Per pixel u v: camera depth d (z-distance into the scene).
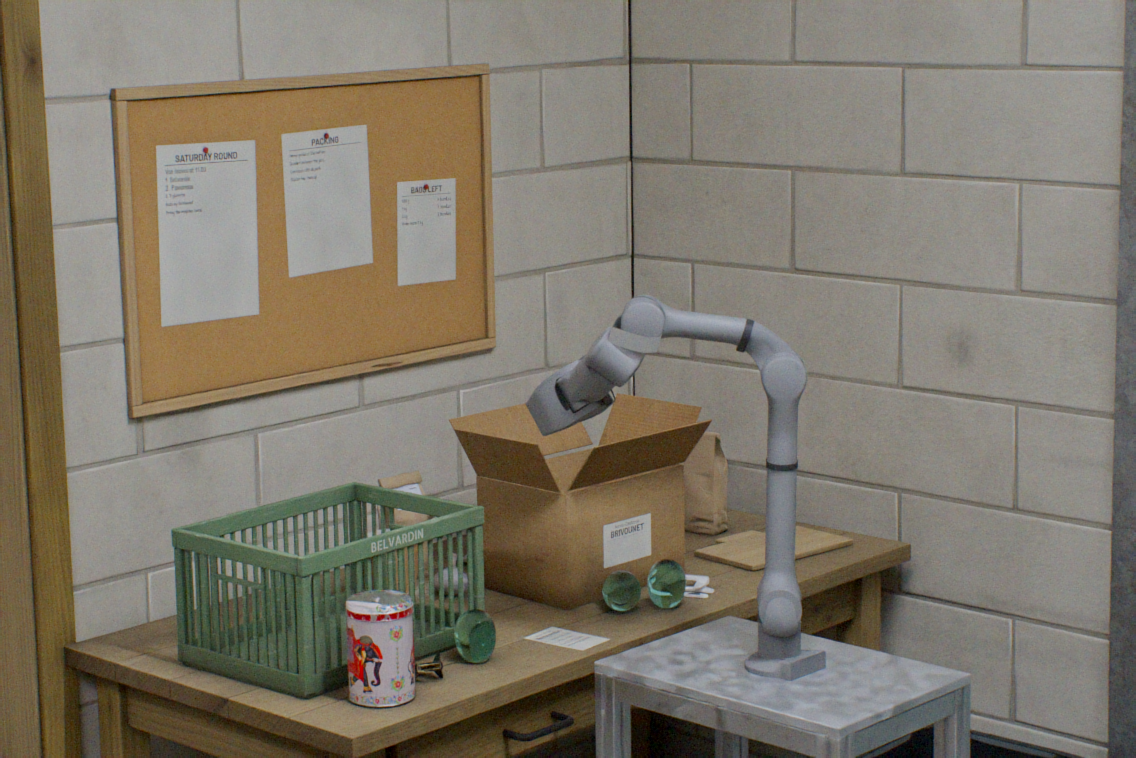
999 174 4.073
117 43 3.708
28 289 3.613
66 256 3.679
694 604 3.894
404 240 4.206
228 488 3.976
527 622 3.809
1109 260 3.949
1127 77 3.794
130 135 3.735
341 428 4.154
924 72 4.150
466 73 4.267
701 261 4.573
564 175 4.518
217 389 3.921
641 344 3.396
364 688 3.391
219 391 3.916
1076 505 4.062
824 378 4.404
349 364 4.135
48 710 3.728
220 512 3.968
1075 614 4.095
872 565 4.180
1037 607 4.147
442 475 4.358
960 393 4.194
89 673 3.800
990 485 4.178
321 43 4.022
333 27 4.039
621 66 4.608
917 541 4.305
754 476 4.554
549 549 3.884
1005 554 4.177
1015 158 4.047
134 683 3.615
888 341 4.287
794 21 4.335
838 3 4.257
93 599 3.790
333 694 3.460
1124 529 3.917
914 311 4.236
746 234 4.482
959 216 4.142
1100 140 3.929
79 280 3.702
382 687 3.386
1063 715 4.142
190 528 3.601
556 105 4.480
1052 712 4.157
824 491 4.439
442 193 4.265
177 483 3.893
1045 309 4.048
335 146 4.059
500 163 4.384
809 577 4.048
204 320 3.885
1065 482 4.071
